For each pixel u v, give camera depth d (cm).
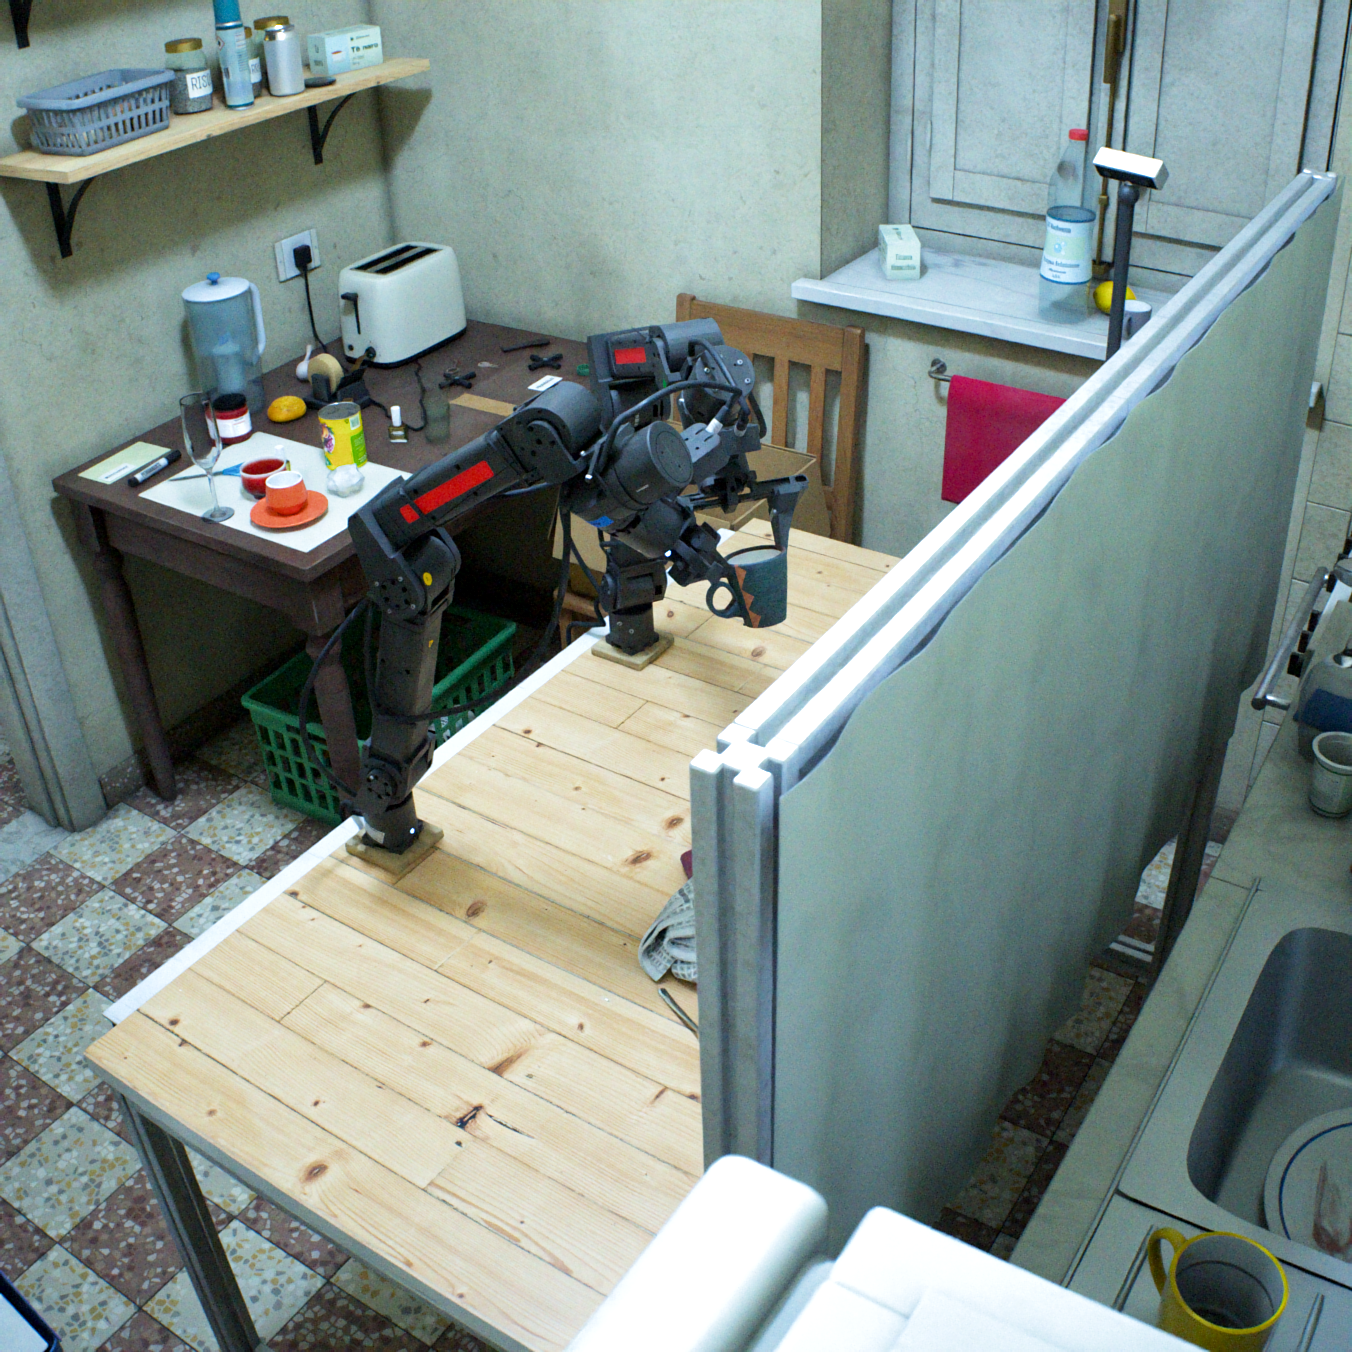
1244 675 179.4
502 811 176.5
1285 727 163.0
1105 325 252.5
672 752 185.3
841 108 263.3
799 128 261.6
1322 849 145.2
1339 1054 138.6
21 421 260.1
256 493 250.3
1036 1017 133.2
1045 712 105.9
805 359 278.1
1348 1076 138.4
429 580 145.9
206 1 266.8
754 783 70.1
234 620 321.5
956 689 86.7
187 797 306.3
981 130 270.3
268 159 292.0
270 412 280.2
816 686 78.3
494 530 357.3
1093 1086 234.2
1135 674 130.6
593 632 210.0
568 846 170.8
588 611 277.2
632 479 129.7
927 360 270.4
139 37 256.8
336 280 318.8
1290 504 181.6
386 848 168.6
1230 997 128.5
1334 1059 138.9
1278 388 155.2
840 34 255.5
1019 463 98.0
